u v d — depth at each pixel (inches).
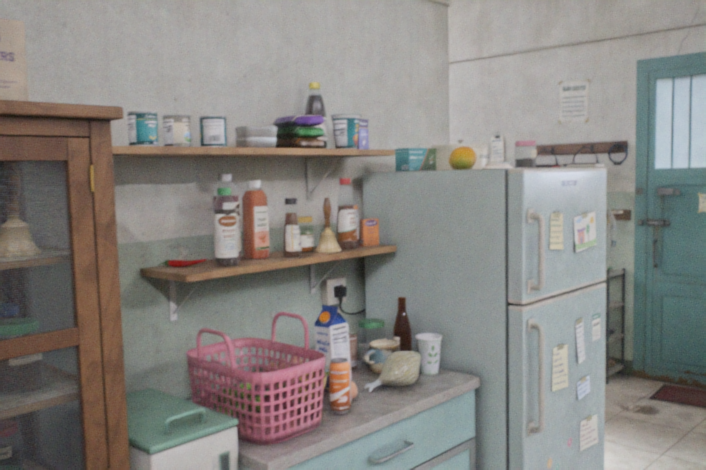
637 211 180.76
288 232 76.39
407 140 100.72
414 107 101.55
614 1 180.47
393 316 89.76
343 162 91.34
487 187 78.59
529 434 78.52
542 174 78.41
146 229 71.00
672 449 136.83
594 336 90.20
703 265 171.18
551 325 81.57
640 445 139.22
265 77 81.29
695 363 174.36
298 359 69.13
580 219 85.67
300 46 85.01
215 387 64.16
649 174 178.12
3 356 43.14
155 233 71.76
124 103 68.63
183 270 68.09
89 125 46.49
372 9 94.08
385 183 88.82
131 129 63.08
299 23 84.72
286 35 83.31
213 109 76.24
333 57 89.16
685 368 176.11
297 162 85.50
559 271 82.41
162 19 71.24
